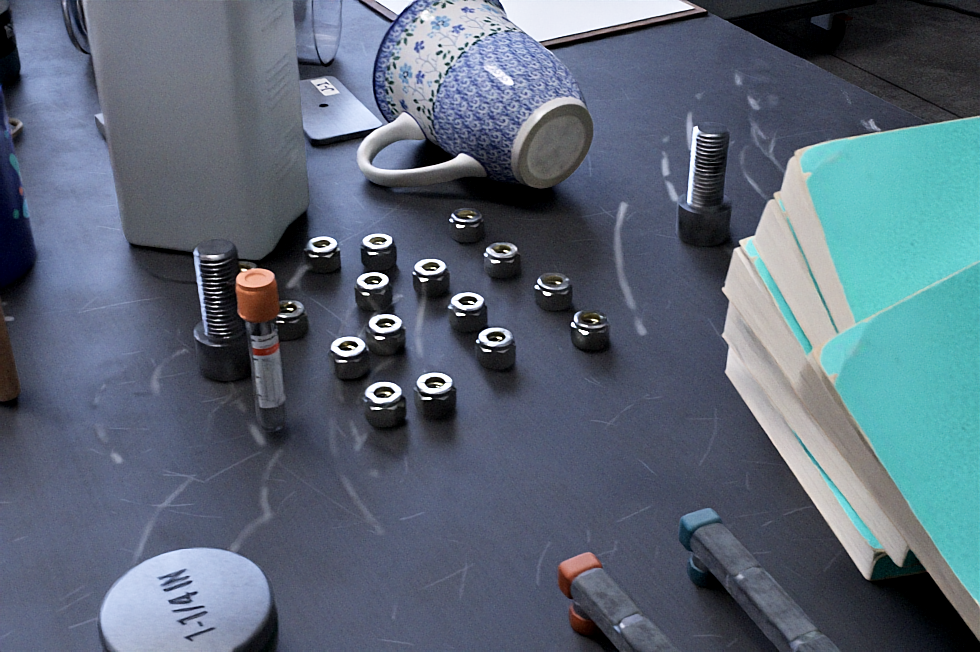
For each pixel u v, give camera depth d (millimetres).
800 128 882
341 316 687
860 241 504
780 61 983
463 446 594
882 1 3795
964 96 3212
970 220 511
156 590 464
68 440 600
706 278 717
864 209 509
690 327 676
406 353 658
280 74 711
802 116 898
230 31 662
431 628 500
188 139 701
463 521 552
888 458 440
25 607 511
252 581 468
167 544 541
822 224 504
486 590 517
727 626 500
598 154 849
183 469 582
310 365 649
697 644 493
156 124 701
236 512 557
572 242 752
